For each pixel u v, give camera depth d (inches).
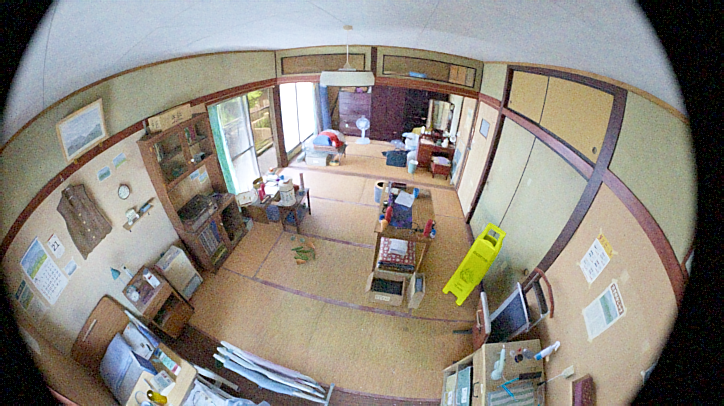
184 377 28.86
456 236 111.71
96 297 34.11
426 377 53.85
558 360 23.07
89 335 24.24
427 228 72.34
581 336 19.72
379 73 120.46
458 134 152.52
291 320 73.88
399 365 58.95
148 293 49.01
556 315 31.52
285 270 94.08
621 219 17.35
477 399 28.14
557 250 38.67
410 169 169.40
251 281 87.65
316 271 94.37
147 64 45.58
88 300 30.05
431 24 41.63
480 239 67.62
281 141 164.56
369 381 54.63
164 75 55.83
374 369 58.32
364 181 159.72
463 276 74.45
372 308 79.07
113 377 21.73
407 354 62.22
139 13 11.68
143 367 22.60
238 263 95.43
